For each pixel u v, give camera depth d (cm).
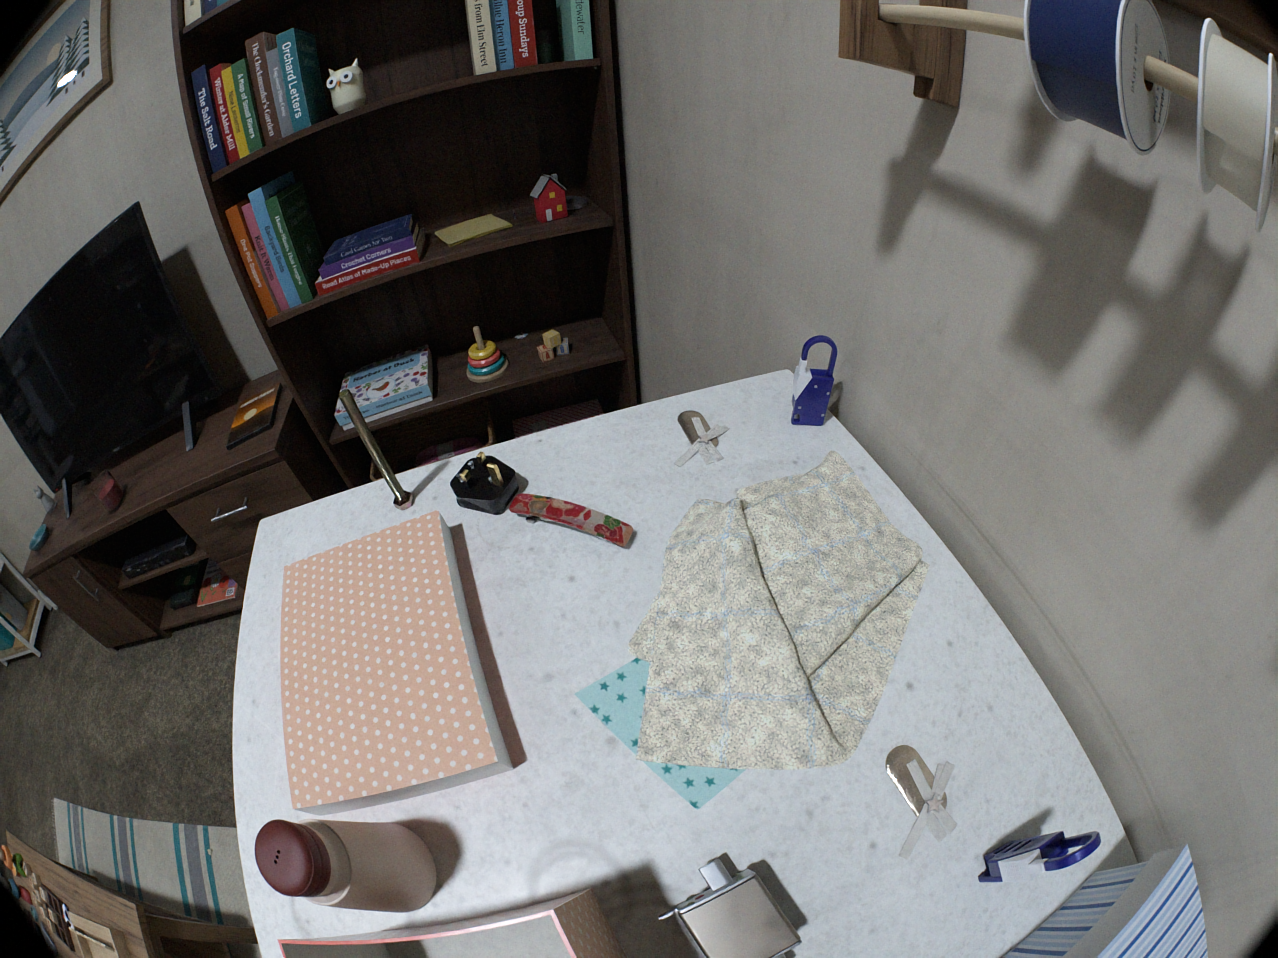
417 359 110.7
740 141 45.6
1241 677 9.5
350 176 80.9
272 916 14.4
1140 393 16.4
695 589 31.1
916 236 29.4
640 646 29.9
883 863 19.2
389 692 24.9
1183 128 7.3
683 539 33.7
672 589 31.9
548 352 113.2
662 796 23.5
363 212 88.3
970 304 27.1
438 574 31.0
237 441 79.9
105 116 30.8
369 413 101.2
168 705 83.9
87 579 69.0
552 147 95.2
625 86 68.8
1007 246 22.3
